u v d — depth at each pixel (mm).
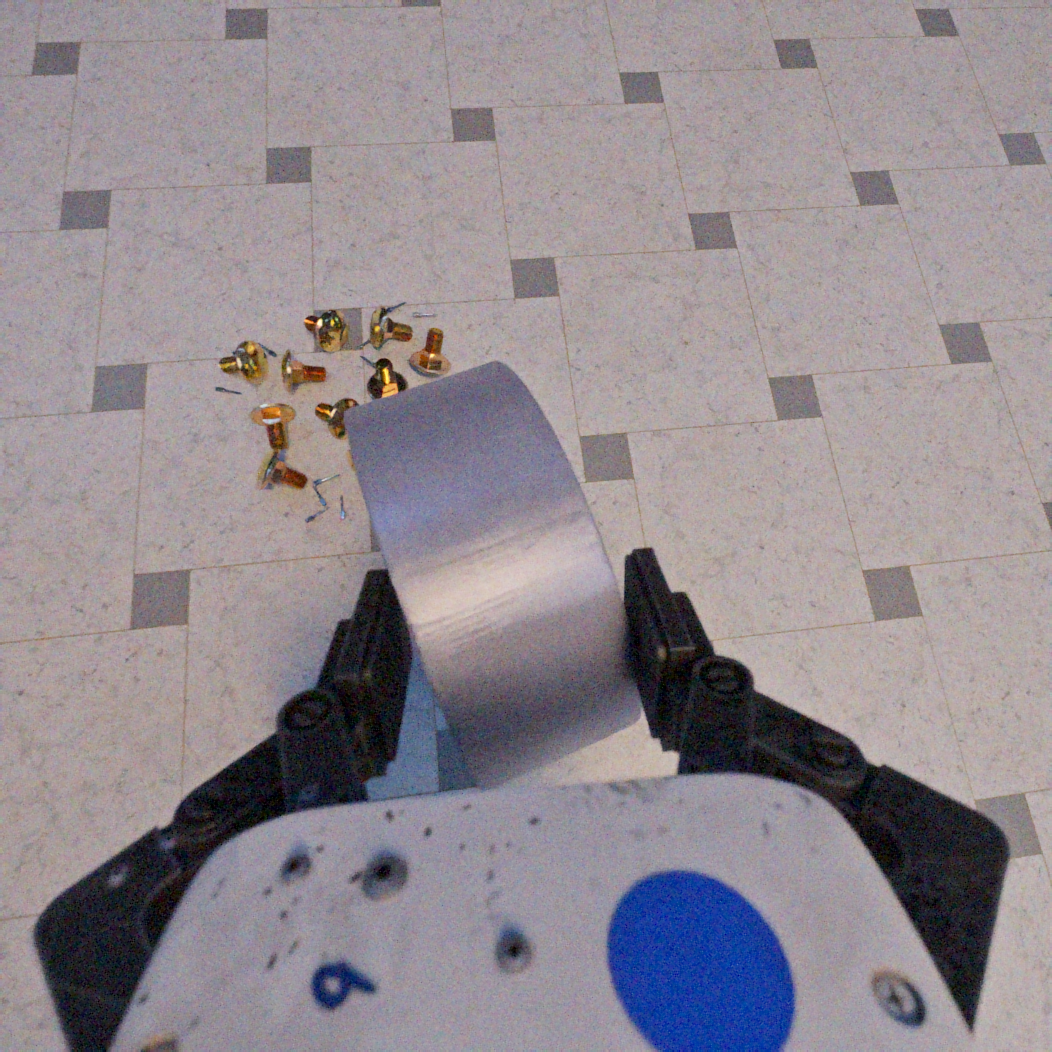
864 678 263
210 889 80
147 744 237
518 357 294
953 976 78
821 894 74
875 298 317
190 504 264
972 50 373
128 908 92
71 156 309
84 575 253
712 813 84
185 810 103
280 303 294
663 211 324
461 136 329
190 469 268
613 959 67
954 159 347
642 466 283
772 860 77
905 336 312
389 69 338
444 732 246
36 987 214
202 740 239
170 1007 68
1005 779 255
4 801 229
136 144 313
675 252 317
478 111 334
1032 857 247
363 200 313
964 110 358
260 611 254
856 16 374
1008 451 298
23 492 261
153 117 319
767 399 297
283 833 86
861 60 364
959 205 338
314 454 274
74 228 298
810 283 317
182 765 236
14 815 228
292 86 330
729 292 313
